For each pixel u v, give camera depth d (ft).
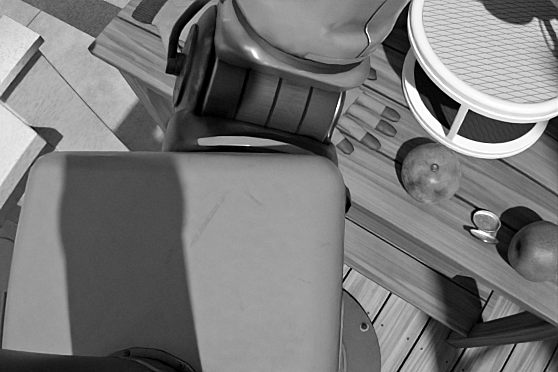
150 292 0.650
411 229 2.017
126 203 0.699
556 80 1.665
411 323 4.486
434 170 1.875
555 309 1.823
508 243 1.947
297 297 0.629
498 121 2.073
